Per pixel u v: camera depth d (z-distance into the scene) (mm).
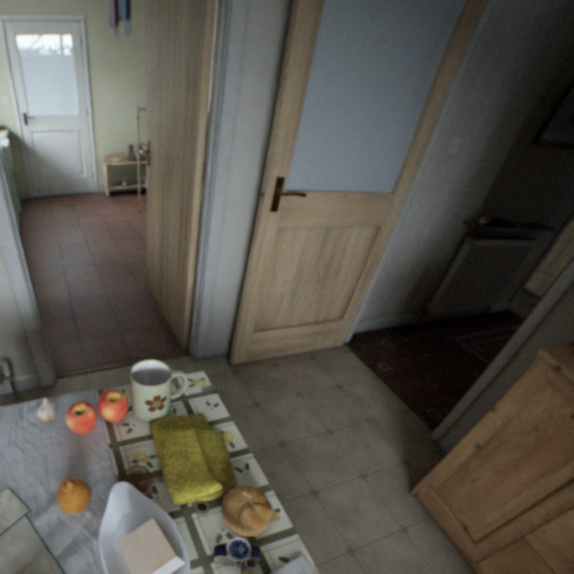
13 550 621
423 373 2215
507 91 1483
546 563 1003
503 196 1981
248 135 1379
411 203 1845
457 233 2109
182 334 2223
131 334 2404
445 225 2032
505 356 1364
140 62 3988
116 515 663
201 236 1699
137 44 3838
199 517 684
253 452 1727
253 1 1040
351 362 2264
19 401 1930
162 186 1989
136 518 669
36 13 3362
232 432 836
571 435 891
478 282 2419
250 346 2111
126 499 675
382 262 1969
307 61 1110
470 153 1695
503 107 1540
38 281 2939
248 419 1880
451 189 1842
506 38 1308
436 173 1739
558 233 2393
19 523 658
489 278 2428
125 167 4878
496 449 1126
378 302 2376
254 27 1098
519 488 1064
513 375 1357
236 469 762
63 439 806
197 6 1139
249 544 584
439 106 1336
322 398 2012
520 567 1086
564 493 928
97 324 2482
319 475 1639
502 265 2360
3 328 1694
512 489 1089
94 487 721
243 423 1859
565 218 2303
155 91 1748
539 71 1450
